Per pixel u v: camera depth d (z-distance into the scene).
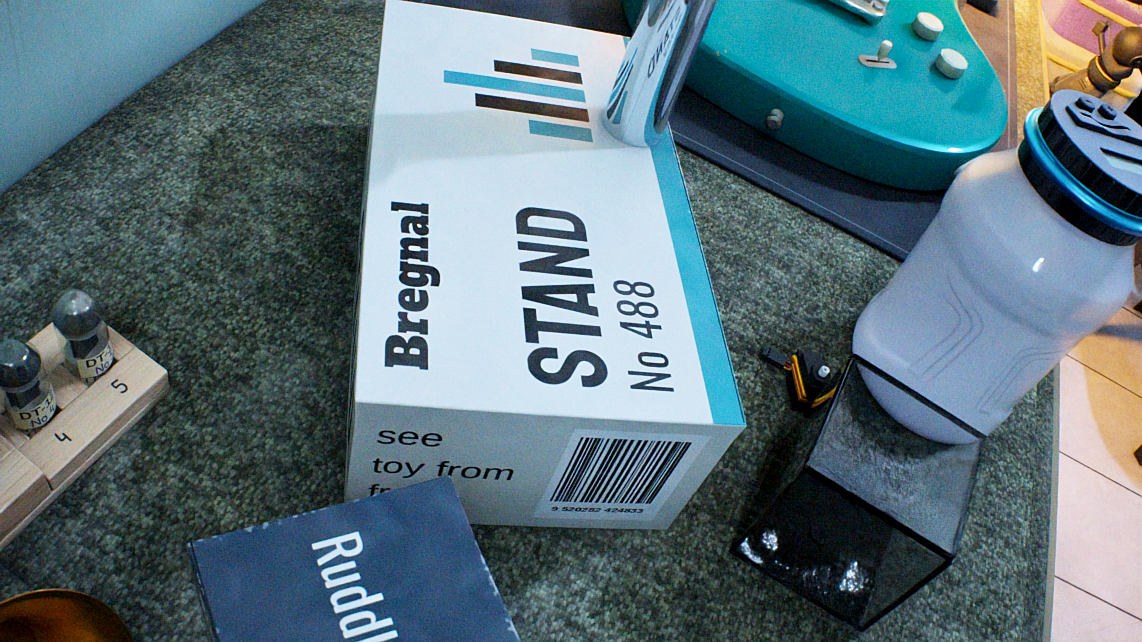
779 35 0.642
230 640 0.221
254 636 0.223
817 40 0.650
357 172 0.512
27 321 0.392
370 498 0.258
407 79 0.432
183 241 0.447
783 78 0.611
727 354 0.373
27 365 0.320
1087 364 1.904
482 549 0.388
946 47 0.695
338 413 0.411
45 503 0.339
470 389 0.329
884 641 0.409
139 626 0.325
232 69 0.541
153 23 0.495
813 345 0.522
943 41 0.699
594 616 0.382
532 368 0.342
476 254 0.371
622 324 0.368
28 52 0.409
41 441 0.342
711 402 0.355
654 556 0.408
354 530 0.250
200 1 0.529
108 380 0.369
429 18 0.470
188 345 0.410
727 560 0.417
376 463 0.347
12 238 0.418
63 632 0.296
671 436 0.353
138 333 0.406
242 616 0.226
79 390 0.362
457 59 0.453
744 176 0.603
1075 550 1.546
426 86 0.432
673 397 0.351
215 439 0.385
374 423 0.325
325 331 0.437
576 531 0.406
